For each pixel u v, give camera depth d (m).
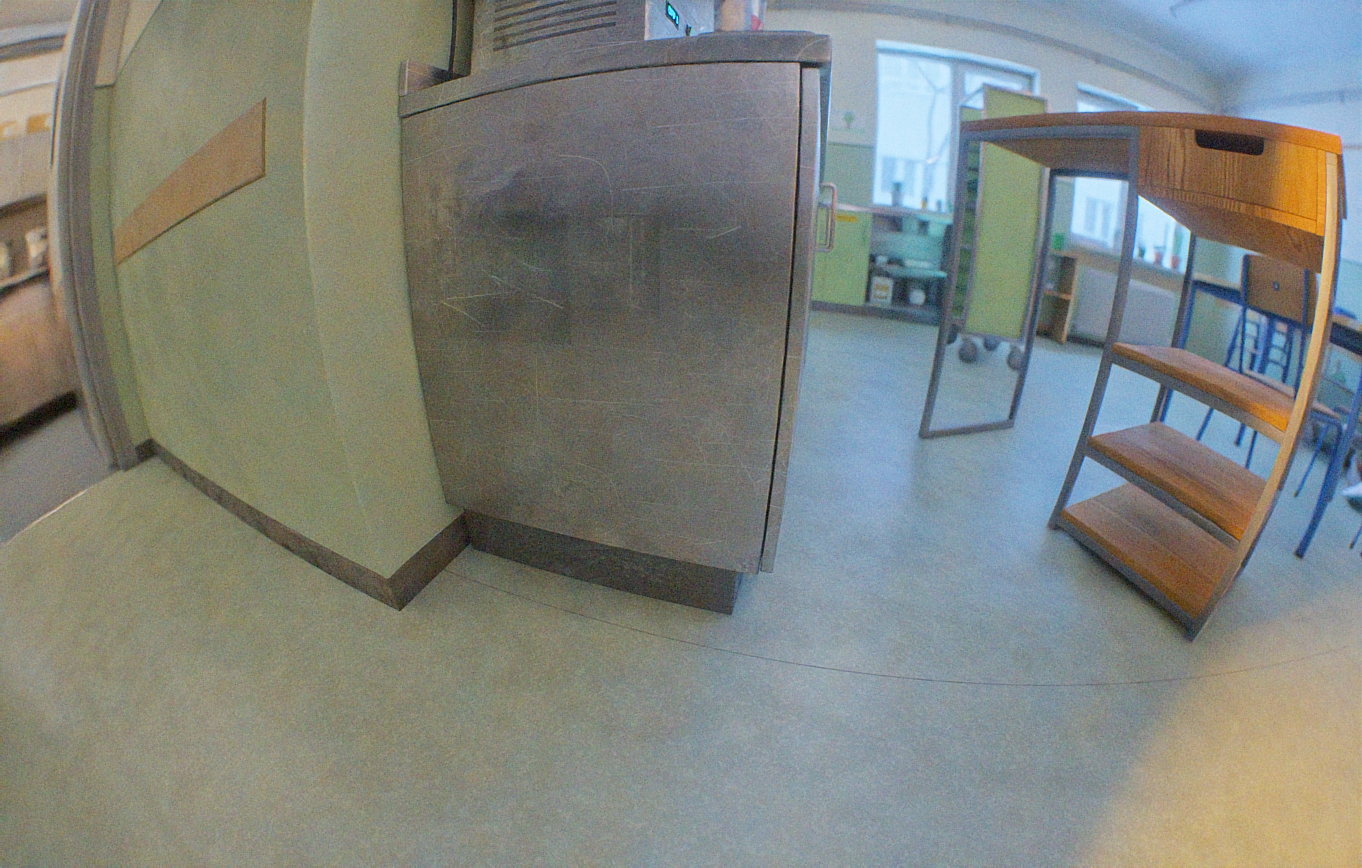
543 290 0.598
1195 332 2.922
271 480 0.718
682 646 0.691
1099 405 0.809
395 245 0.619
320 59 0.388
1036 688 0.554
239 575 0.692
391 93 0.523
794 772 0.490
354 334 0.576
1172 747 0.369
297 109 0.401
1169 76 2.116
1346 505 0.743
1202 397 0.551
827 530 0.980
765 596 0.797
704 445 0.619
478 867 0.349
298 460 0.649
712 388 0.586
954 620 0.716
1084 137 0.768
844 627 0.723
